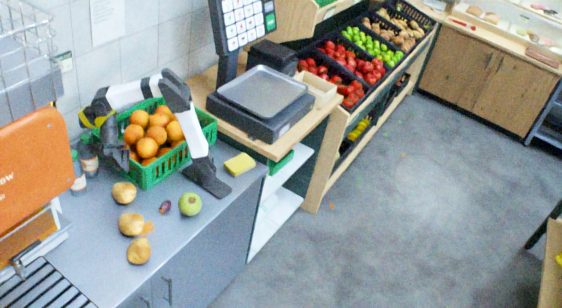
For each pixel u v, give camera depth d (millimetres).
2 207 807
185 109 1321
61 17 1247
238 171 1624
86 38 1376
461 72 3658
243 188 1589
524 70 3325
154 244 1332
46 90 792
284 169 2187
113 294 1170
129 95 1303
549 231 2339
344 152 2748
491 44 3365
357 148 2994
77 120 1517
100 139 1508
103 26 1410
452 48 3602
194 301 1752
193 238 1388
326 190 2618
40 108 807
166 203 1436
